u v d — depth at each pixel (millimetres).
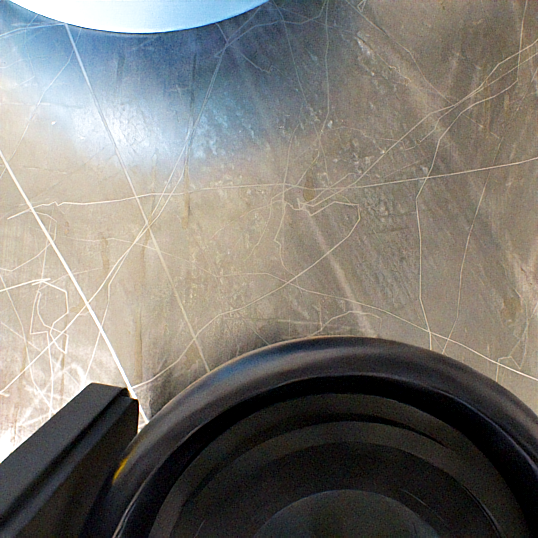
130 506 58
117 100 105
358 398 67
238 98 106
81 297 101
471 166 107
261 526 63
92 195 103
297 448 61
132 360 101
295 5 108
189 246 103
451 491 63
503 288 105
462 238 105
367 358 60
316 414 67
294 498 63
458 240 105
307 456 63
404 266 104
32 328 101
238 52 107
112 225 103
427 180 106
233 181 104
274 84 106
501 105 108
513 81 108
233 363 62
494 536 63
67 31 105
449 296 104
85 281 102
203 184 104
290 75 107
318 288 103
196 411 59
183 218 103
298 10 108
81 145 104
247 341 102
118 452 75
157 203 103
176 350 101
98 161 104
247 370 60
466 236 105
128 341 101
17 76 104
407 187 106
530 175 107
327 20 108
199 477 66
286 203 104
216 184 104
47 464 59
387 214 105
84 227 102
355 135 106
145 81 105
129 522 61
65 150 104
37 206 102
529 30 109
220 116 105
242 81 106
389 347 61
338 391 68
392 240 105
